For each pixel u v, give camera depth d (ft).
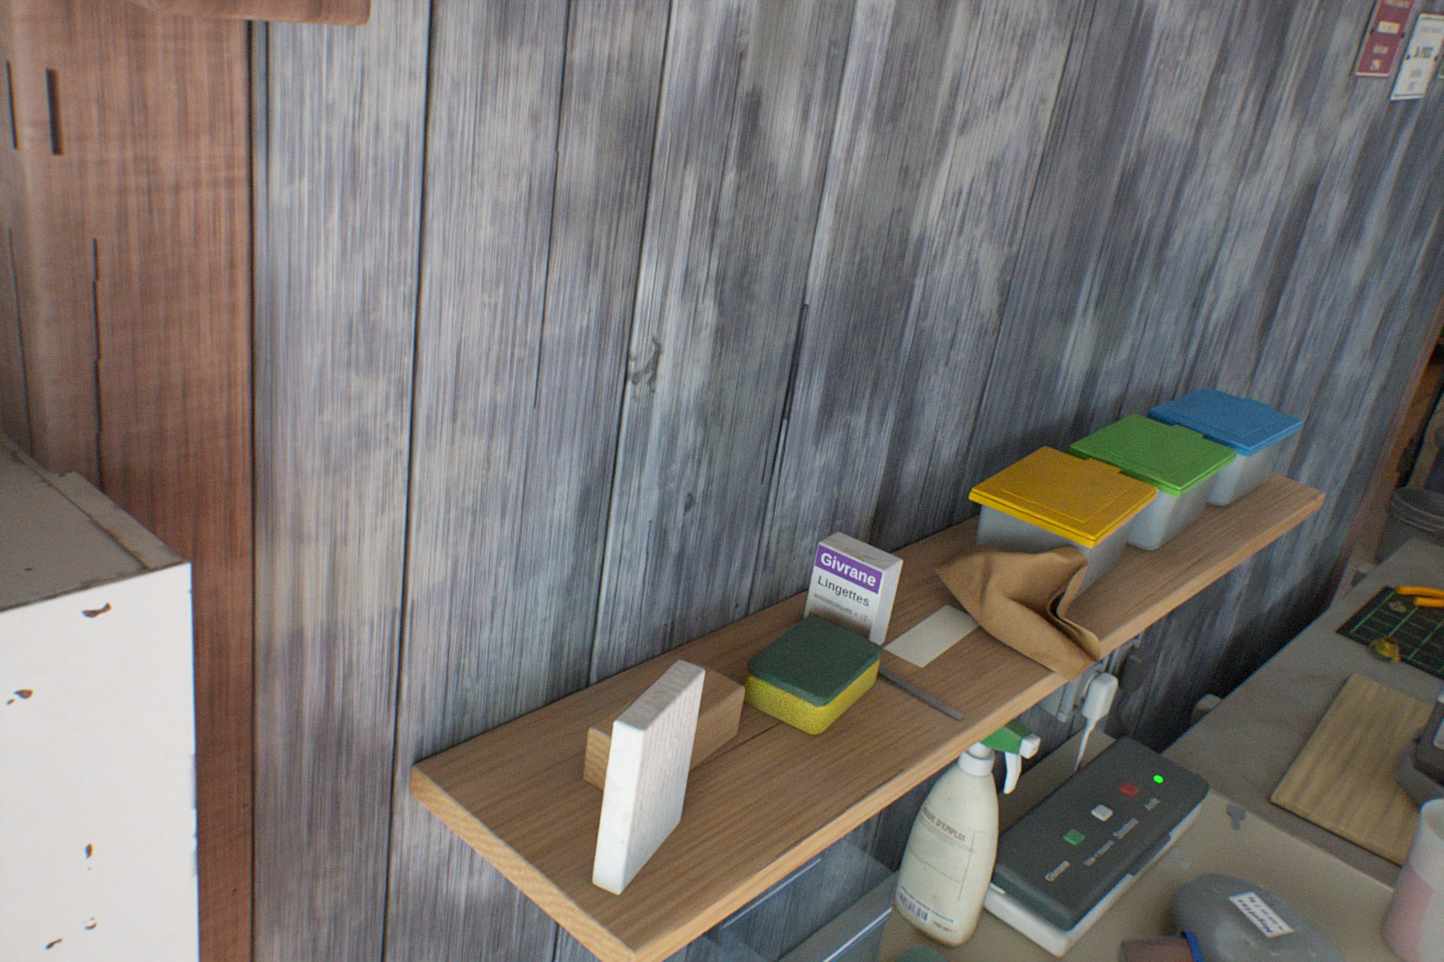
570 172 2.286
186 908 1.839
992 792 4.278
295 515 2.122
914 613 3.450
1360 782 5.979
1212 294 4.993
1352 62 5.180
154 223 1.747
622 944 2.212
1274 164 4.952
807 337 3.034
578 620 2.793
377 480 2.223
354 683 2.366
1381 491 18.256
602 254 2.423
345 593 2.267
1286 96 4.770
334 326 2.039
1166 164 4.212
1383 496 18.081
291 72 1.826
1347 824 5.655
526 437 2.457
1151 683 6.509
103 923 1.741
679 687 2.303
